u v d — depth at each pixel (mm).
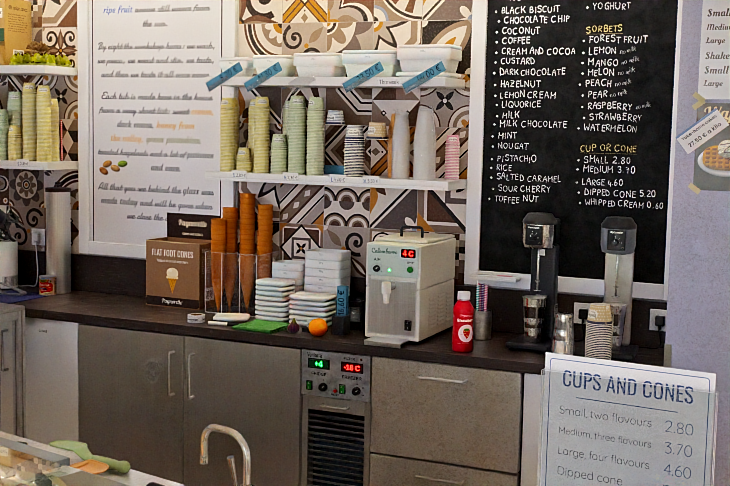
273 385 4518
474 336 4488
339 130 4897
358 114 4853
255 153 4842
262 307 4791
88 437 4925
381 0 4762
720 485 4025
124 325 4788
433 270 4441
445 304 4595
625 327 4252
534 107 4523
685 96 3954
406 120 4566
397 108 4776
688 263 4001
